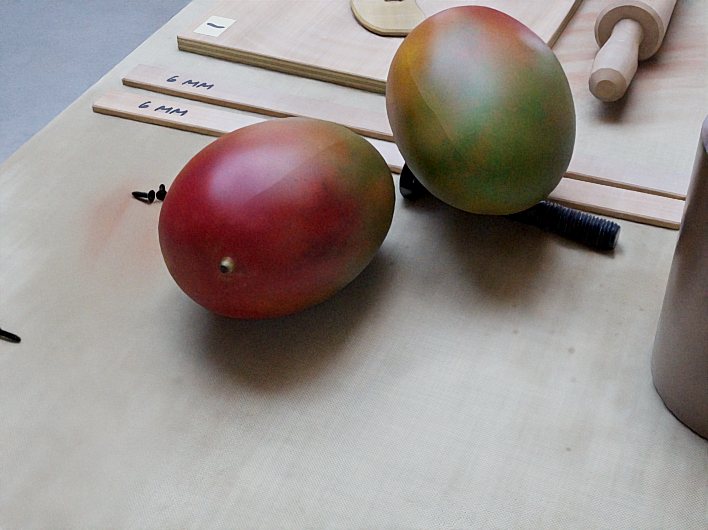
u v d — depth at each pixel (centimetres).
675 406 53.6
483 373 56.5
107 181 70.2
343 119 74.9
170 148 73.2
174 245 54.2
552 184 59.5
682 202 67.0
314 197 53.3
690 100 77.4
